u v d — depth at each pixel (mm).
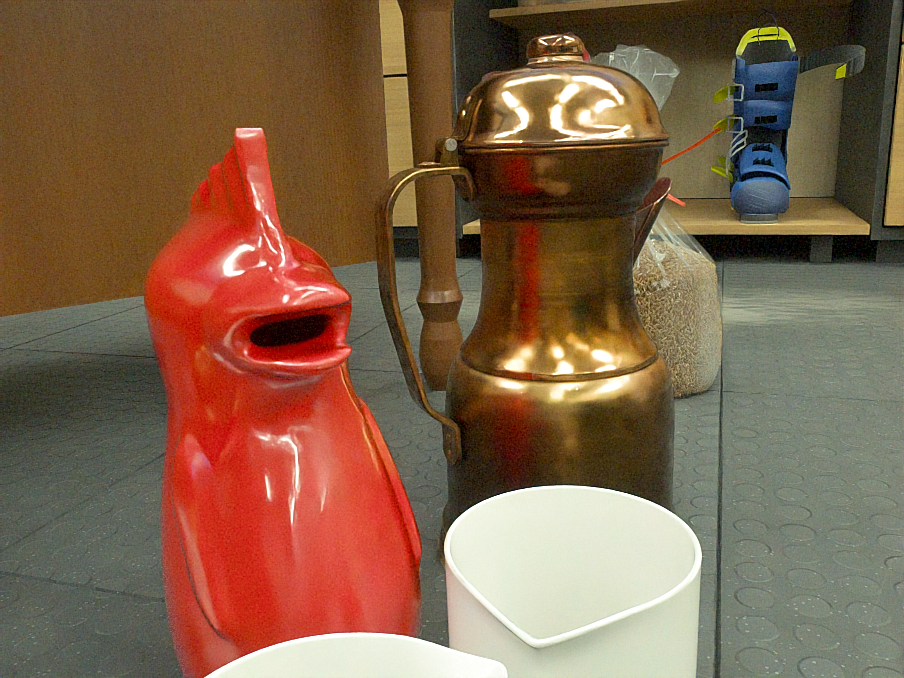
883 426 752
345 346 315
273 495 316
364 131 900
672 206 1984
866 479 644
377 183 923
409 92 829
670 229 1637
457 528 340
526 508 370
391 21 1685
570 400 461
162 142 771
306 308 291
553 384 465
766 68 1600
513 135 436
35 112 702
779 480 649
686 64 2096
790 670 426
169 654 461
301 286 294
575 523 373
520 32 2205
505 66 2067
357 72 882
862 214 1623
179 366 329
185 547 323
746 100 1650
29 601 520
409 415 832
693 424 776
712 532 572
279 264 313
